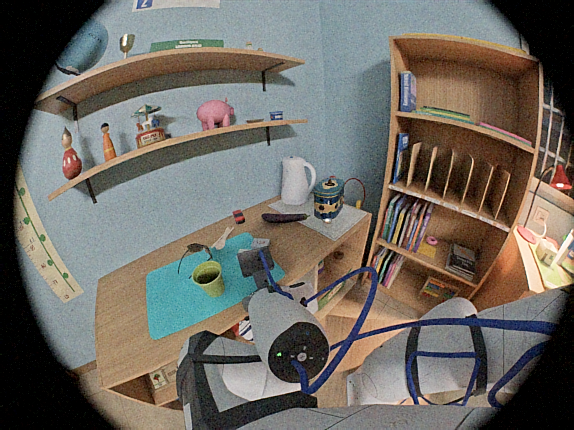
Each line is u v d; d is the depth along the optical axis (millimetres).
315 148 1212
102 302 353
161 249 664
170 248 672
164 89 479
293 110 968
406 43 447
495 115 407
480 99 436
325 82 1038
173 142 446
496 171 494
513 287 284
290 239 716
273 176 1039
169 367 405
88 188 367
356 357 440
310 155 1200
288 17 658
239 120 770
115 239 505
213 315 416
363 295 1078
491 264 465
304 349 147
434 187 725
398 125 680
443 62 483
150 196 593
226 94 673
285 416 51
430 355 118
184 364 108
